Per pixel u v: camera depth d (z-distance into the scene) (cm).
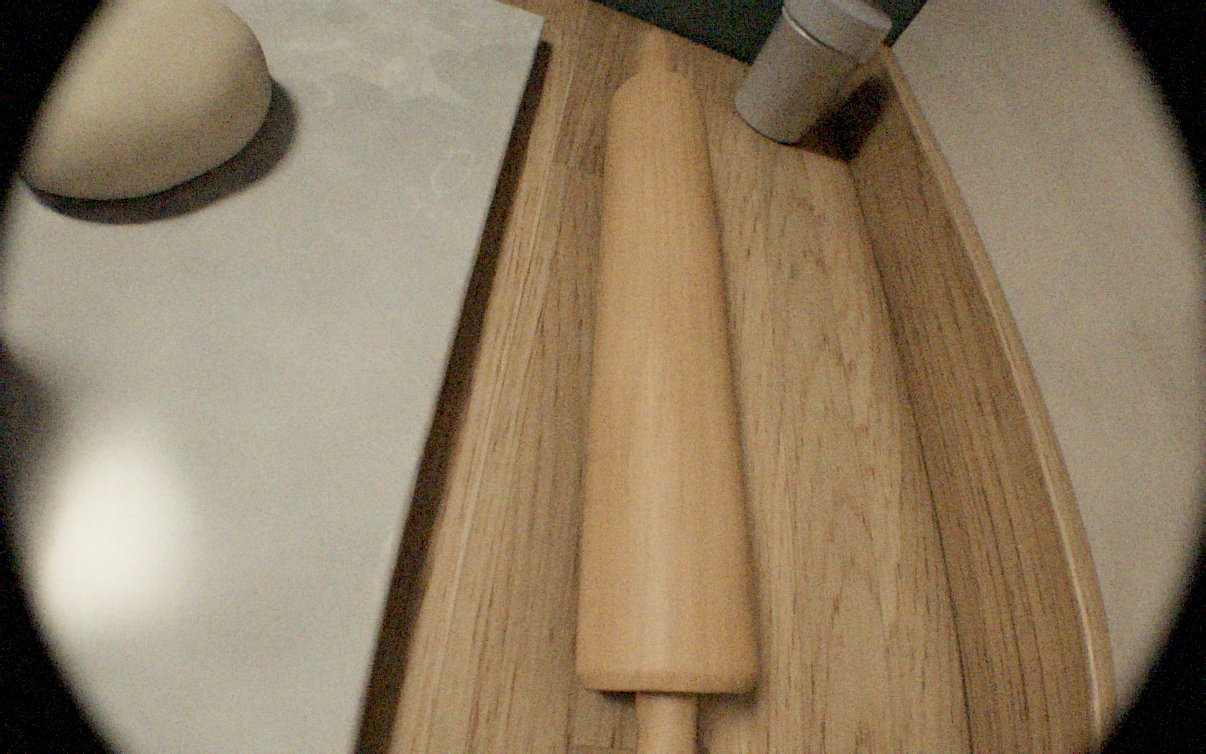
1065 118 23.9
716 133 34.8
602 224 23.5
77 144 14.3
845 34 29.8
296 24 24.5
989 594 20.9
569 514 19.0
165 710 11.2
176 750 10.8
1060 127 24.1
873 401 27.2
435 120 24.1
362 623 13.8
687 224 20.9
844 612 20.7
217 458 14.5
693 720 14.0
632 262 20.1
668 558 14.2
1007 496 21.3
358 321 18.0
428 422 17.2
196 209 18.0
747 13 38.9
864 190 36.3
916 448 26.6
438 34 27.6
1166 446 16.9
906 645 20.8
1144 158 19.4
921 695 19.9
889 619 21.2
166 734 10.9
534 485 19.1
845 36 29.9
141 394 14.5
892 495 24.5
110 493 13.0
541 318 22.8
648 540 14.5
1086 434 20.3
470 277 20.7
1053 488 19.5
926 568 23.1
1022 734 17.5
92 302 15.1
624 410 16.9
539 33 30.8
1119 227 20.4
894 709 19.3
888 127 35.1
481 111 25.4
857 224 35.1
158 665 11.6
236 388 15.6
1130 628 16.4
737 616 14.0
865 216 35.6
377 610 14.1
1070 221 22.9
